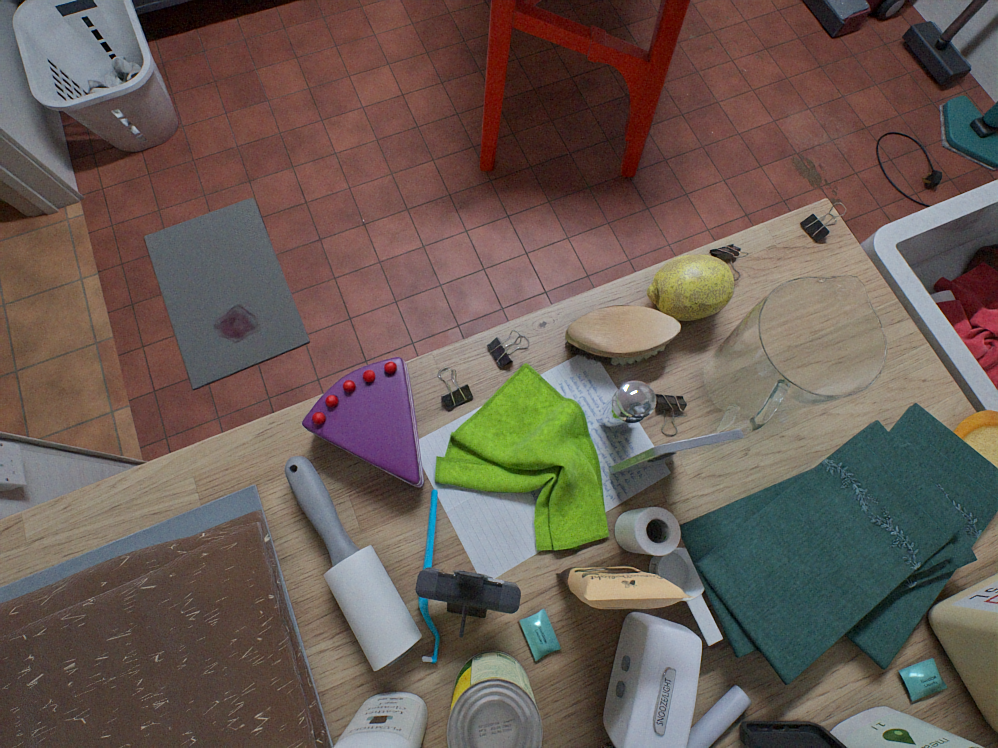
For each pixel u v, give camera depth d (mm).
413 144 1789
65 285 1602
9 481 957
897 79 1936
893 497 519
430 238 1687
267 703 474
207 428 1489
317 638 516
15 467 982
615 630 526
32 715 464
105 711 469
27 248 1634
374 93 1847
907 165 1825
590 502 550
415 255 1667
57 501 546
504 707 416
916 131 1869
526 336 614
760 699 512
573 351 604
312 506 517
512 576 538
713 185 1777
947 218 679
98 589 493
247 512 542
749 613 484
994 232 943
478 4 1982
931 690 513
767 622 482
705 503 565
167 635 482
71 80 1687
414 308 1615
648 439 583
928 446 560
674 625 463
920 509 515
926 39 1895
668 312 593
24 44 1527
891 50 1976
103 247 1643
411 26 1941
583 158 1794
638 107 1516
